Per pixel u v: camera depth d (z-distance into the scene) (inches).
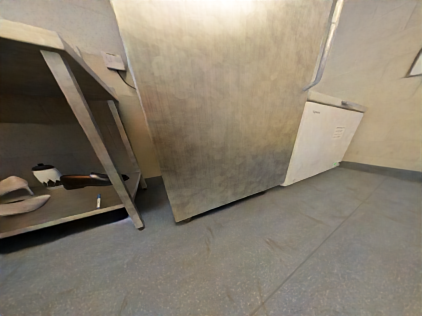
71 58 11.58
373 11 39.09
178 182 15.08
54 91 20.17
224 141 16.14
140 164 35.67
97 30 23.00
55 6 20.06
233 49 12.31
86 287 13.84
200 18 10.12
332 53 49.24
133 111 30.22
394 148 42.11
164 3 8.81
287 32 14.56
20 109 22.17
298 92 19.65
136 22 8.51
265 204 28.87
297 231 20.96
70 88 11.81
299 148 30.21
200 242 19.23
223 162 17.47
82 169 29.66
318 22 16.26
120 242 19.51
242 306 12.09
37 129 23.98
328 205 28.01
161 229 21.98
